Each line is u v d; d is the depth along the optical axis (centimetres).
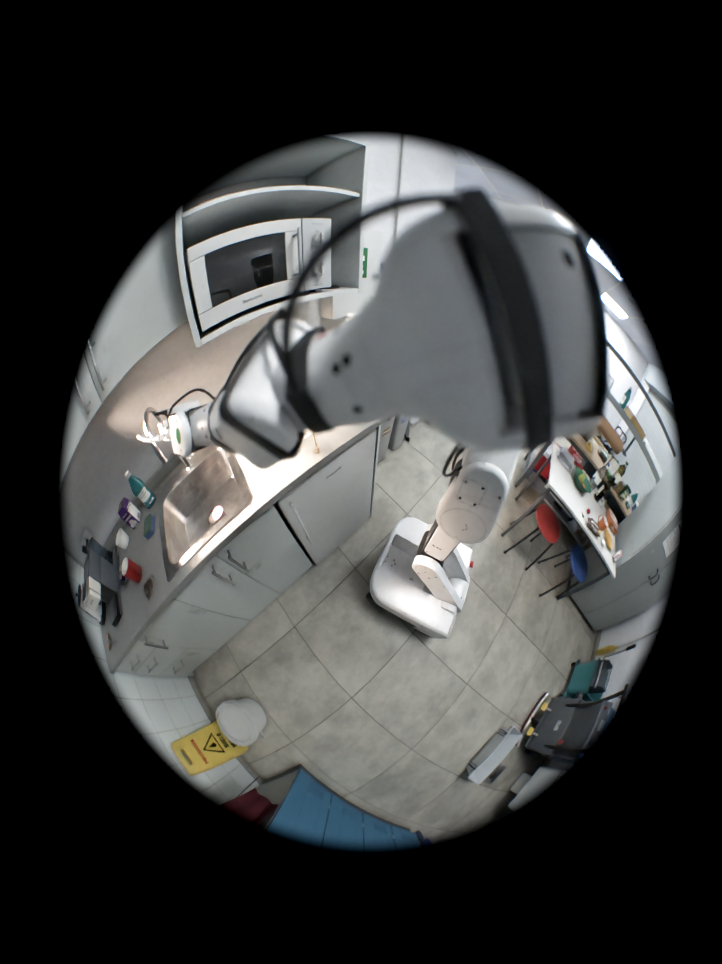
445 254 5.0
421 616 91.7
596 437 197.9
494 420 9.7
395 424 172.3
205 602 61.0
